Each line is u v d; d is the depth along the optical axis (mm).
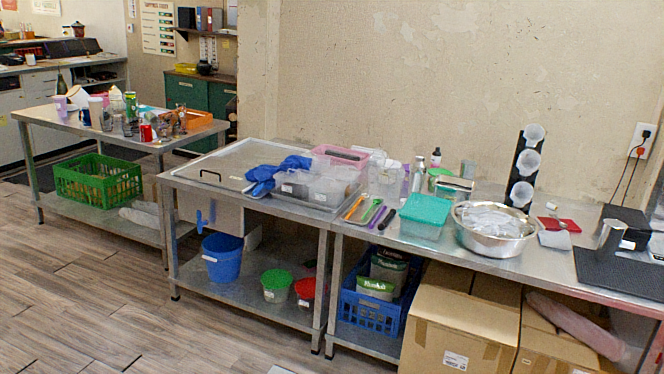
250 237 2871
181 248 3180
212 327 2470
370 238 1955
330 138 2954
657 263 1890
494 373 1847
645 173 2272
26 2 5408
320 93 2877
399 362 2021
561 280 1716
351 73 2753
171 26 4675
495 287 2148
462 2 2384
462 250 1873
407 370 2018
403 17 2527
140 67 5033
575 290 1679
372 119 2798
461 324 1867
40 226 3295
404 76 2632
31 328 2341
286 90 2964
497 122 2513
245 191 2204
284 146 2910
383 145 2825
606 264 1842
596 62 2231
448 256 1839
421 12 2481
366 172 2618
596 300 1660
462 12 2397
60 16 5245
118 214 3152
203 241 2570
